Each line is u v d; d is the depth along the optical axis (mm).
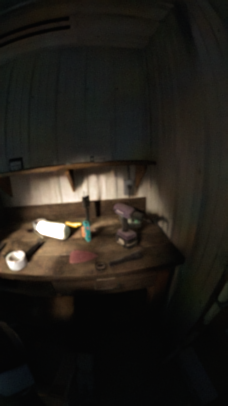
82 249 779
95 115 1001
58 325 801
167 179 908
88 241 856
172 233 870
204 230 578
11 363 82
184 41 385
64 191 1137
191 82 482
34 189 1084
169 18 357
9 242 786
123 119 1041
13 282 597
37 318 813
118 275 622
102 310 982
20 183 1047
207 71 365
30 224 1058
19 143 947
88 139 1050
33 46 393
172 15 316
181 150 709
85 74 862
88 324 841
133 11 360
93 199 1197
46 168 812
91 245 819
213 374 218
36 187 1084
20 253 633
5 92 755
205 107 449
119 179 1185
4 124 853
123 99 991
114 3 283
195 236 625
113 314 944
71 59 795
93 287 676
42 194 1109
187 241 716
